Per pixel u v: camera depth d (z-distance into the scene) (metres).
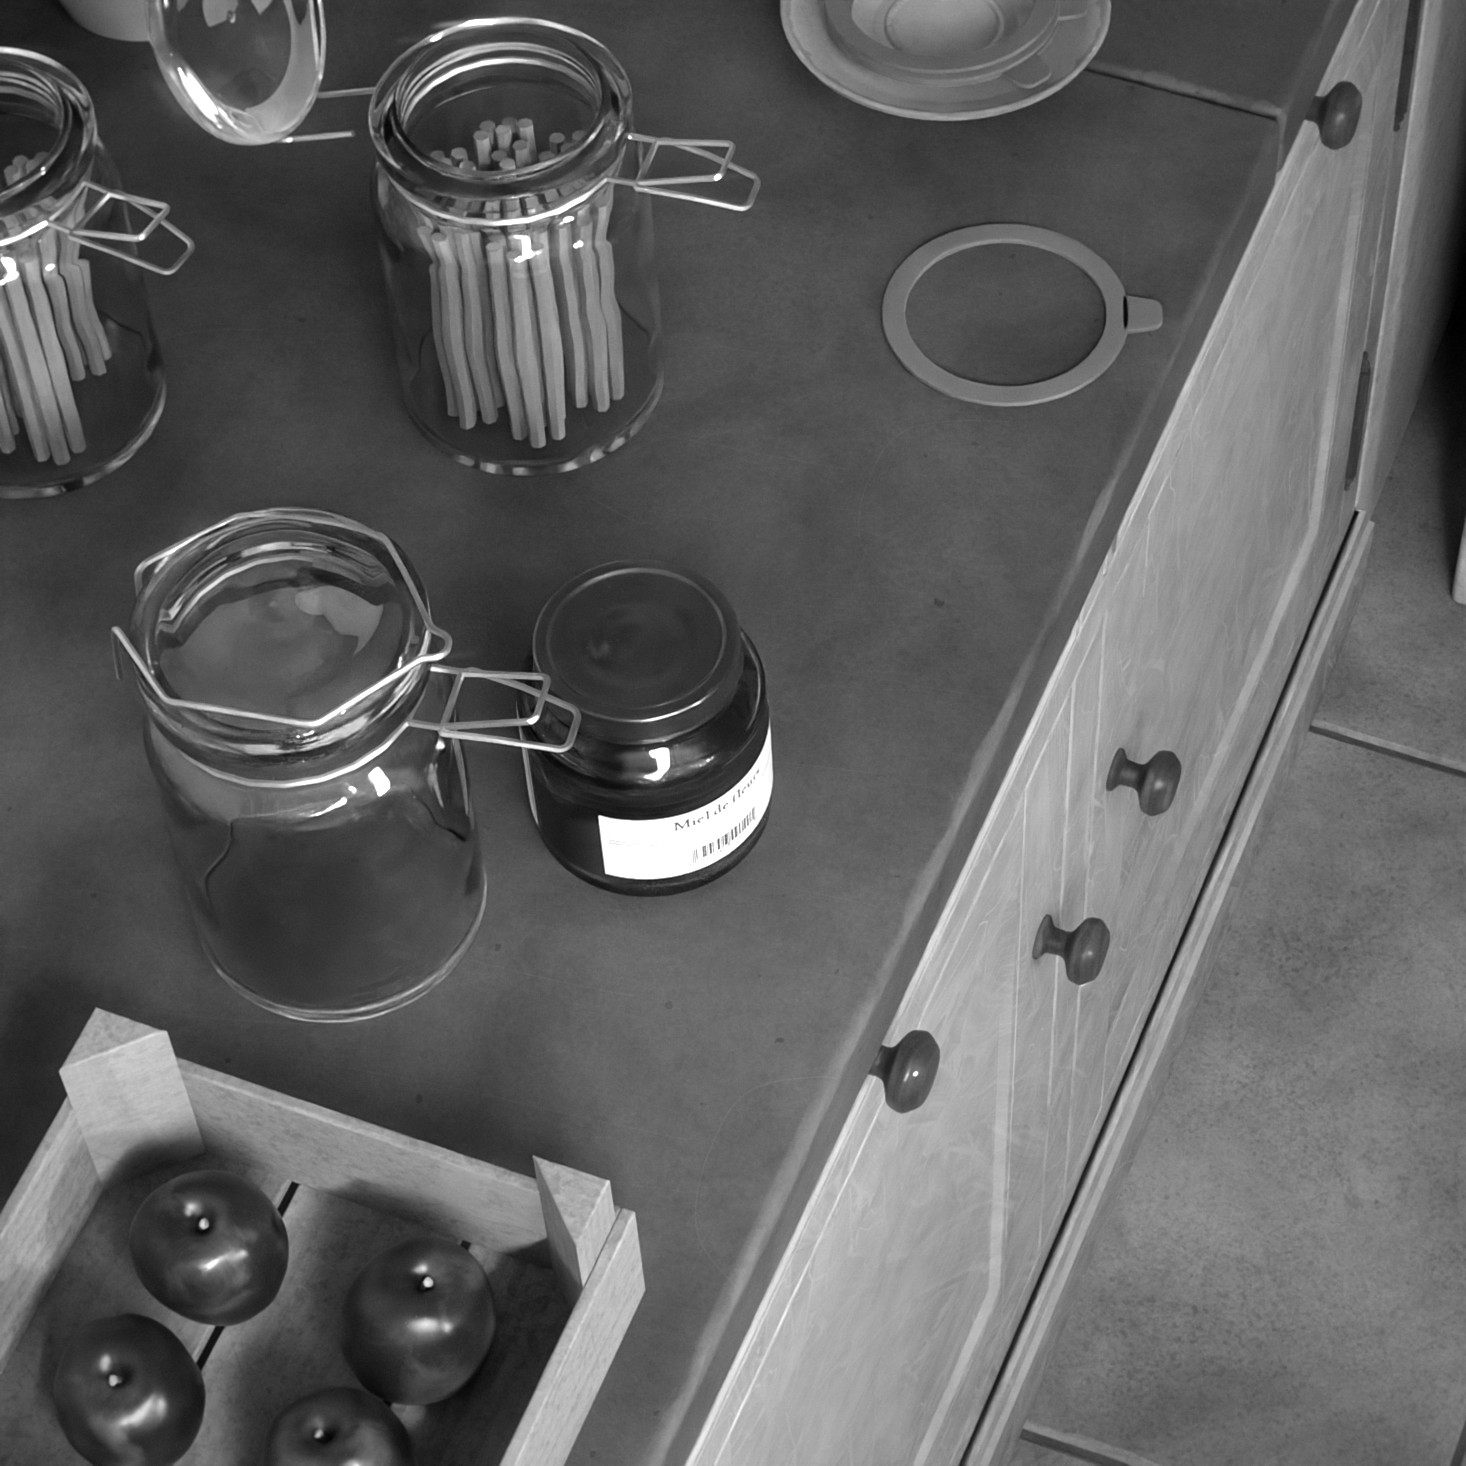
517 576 1.370
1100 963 1.688
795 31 1.519
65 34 1.562
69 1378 1.115
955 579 1.361
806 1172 1.227
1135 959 2.042
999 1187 1.831
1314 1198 2.167
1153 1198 2.171
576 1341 1.113
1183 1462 2.066
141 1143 1.197
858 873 1.283
